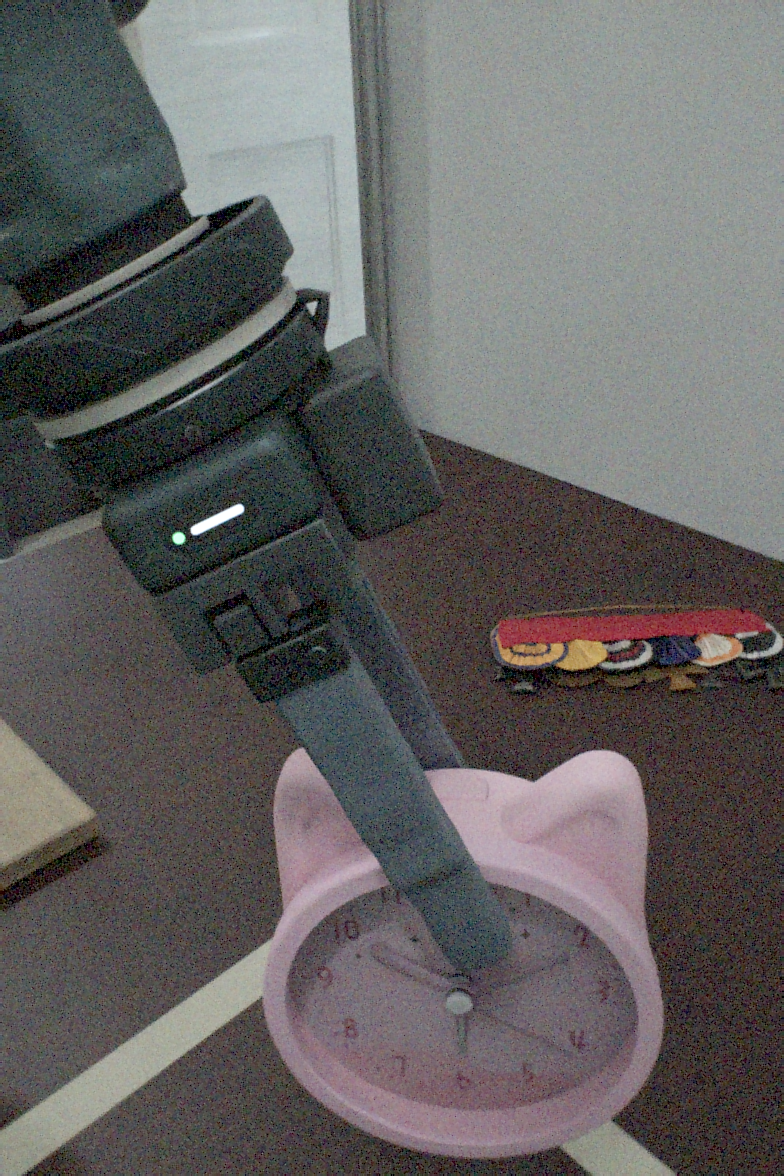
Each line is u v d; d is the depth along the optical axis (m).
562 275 0.738
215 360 0.197
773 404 0.654
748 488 0.690
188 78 2.082
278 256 0.204
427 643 0.627
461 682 0.592
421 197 0.811
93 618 0.668
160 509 0.196
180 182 0.205
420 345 0.876
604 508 0.770
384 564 0.712
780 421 0.654
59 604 0.685
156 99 2.057
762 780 0.512
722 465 0.698
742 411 0.672
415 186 0.812
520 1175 0.351
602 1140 0.360
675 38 0.612
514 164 0.733
